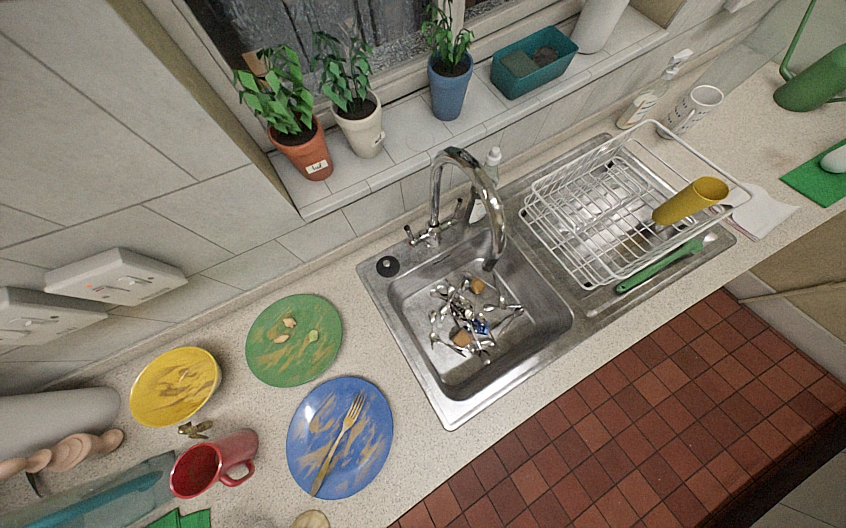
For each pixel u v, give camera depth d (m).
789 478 1.226
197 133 0.292
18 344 0.376
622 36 0.603
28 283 0.344
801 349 1.448
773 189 0.705
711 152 0.748
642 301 0.603
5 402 0.428
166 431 0.523
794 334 1.435
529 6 0.563
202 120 0.285
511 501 1.218
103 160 0.276
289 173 0.485
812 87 0.747
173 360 0.525
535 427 1.316
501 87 0.544
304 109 0.374
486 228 0.674
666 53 0.693
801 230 0.665
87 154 0.267
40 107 0.233
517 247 0.657
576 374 0.553
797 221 0.673
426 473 0.495
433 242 0.628
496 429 0.518
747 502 1.217
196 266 0.444
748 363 1.425
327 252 0.602
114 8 0.217
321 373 0.536
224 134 0.304
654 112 0.802
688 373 1.406
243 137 0.391
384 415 0.513
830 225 1.170
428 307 0.782
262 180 0.372
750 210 0.669
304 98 0.359
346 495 0.468
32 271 0.334
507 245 0.692
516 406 0.532
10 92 0.221
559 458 1.273
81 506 0.339
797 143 0.752
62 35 0.210
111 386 0.551
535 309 0.730
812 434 1.323
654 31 0.605
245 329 0.587
